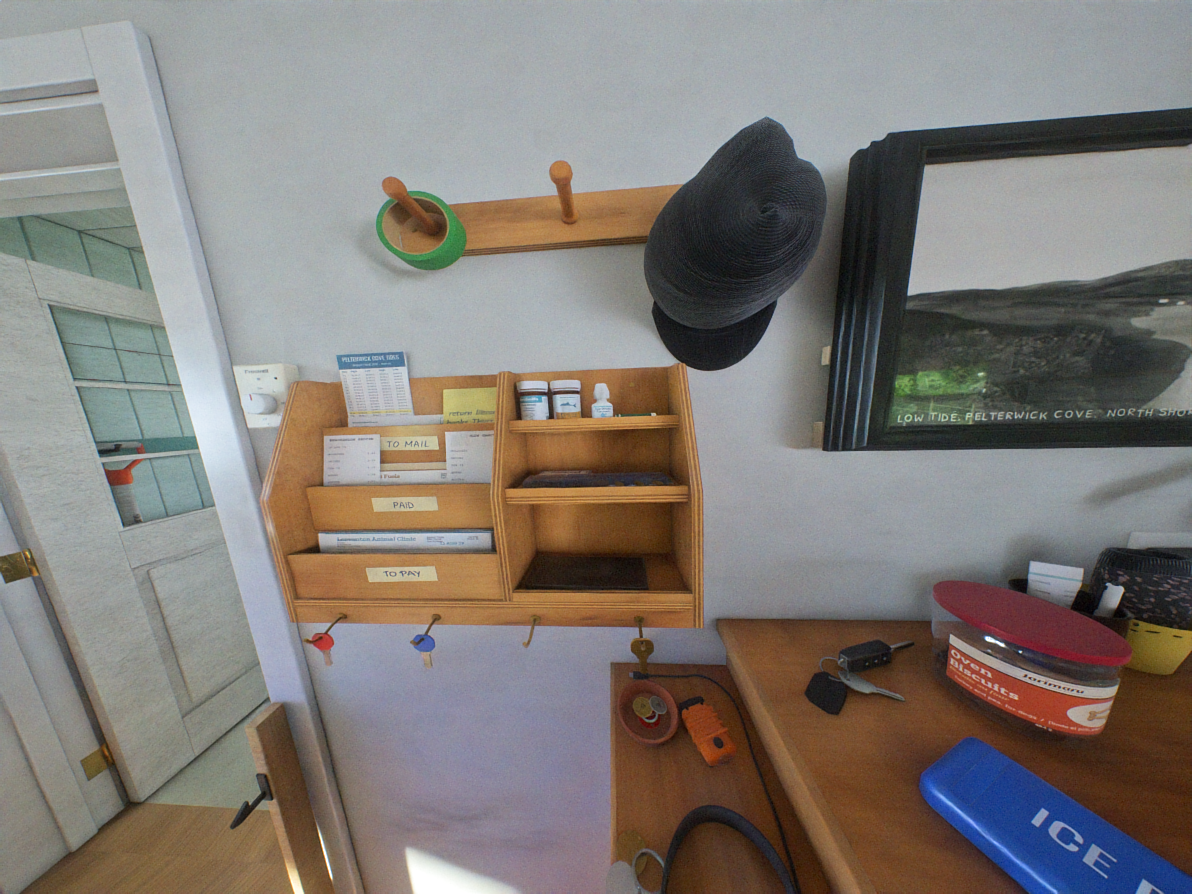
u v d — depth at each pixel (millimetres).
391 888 579
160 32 358
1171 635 308
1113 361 310
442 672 487
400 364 398
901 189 282
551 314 383
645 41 329
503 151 356
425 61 346
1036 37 308
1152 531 381
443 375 405
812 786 240
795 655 367
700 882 243
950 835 210
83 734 765
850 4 313
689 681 424
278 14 347
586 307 379
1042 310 306
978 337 314
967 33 311
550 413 399
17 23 366
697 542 298
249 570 459
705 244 251
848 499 398
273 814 480
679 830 262
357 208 377
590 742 491
